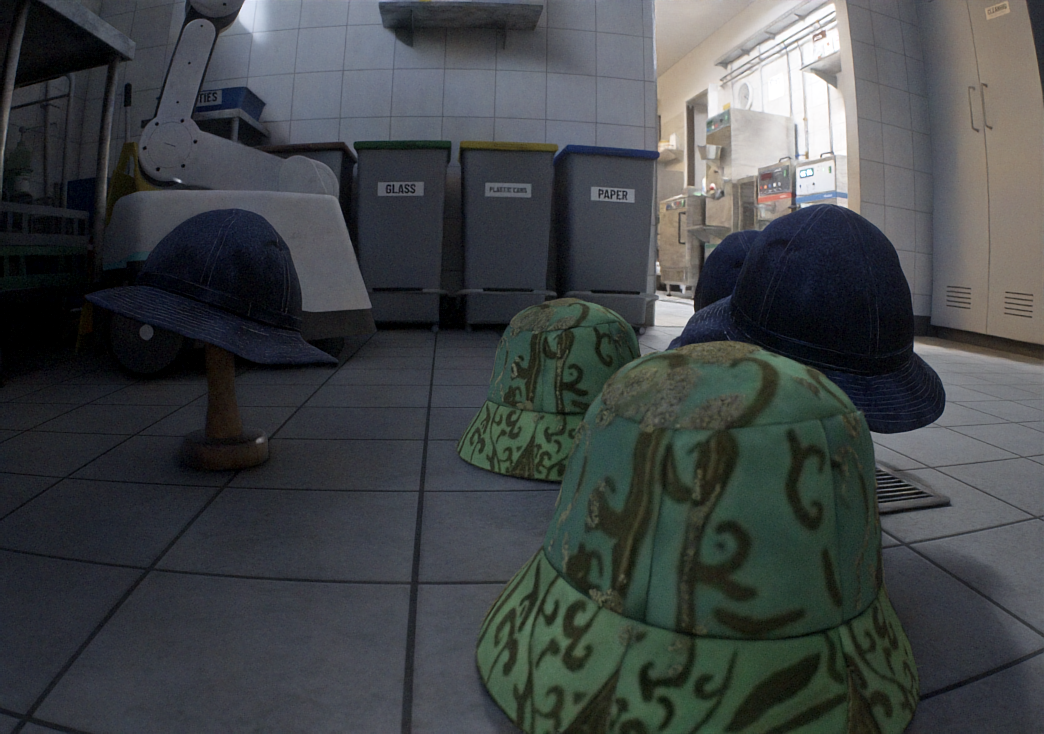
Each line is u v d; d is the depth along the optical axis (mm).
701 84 6910
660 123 8906
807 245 520
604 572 299
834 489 267
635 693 267
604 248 2252
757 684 252
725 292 851
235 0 1300
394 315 2221
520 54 2468
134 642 329
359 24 2376
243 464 684
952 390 1288
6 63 956
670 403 301
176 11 2259
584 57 2496
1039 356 2091
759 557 262
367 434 861
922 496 599
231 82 2353
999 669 291
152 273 600
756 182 4534
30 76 1444
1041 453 749
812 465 265
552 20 2456
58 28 1200
